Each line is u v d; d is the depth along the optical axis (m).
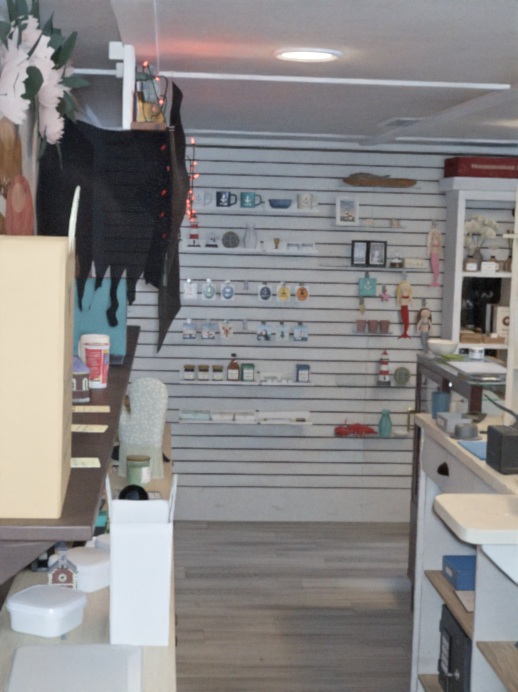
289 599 5.529
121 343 3.653
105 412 2.607
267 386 6.863
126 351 3.754
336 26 2.726
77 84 2.962
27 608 2.451
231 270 6.773
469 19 2.583
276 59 3.320
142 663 2.314
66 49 2.876
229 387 6.847
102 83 4.055
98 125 5.646
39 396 1.675
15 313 1.662
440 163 6.796
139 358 6.789
